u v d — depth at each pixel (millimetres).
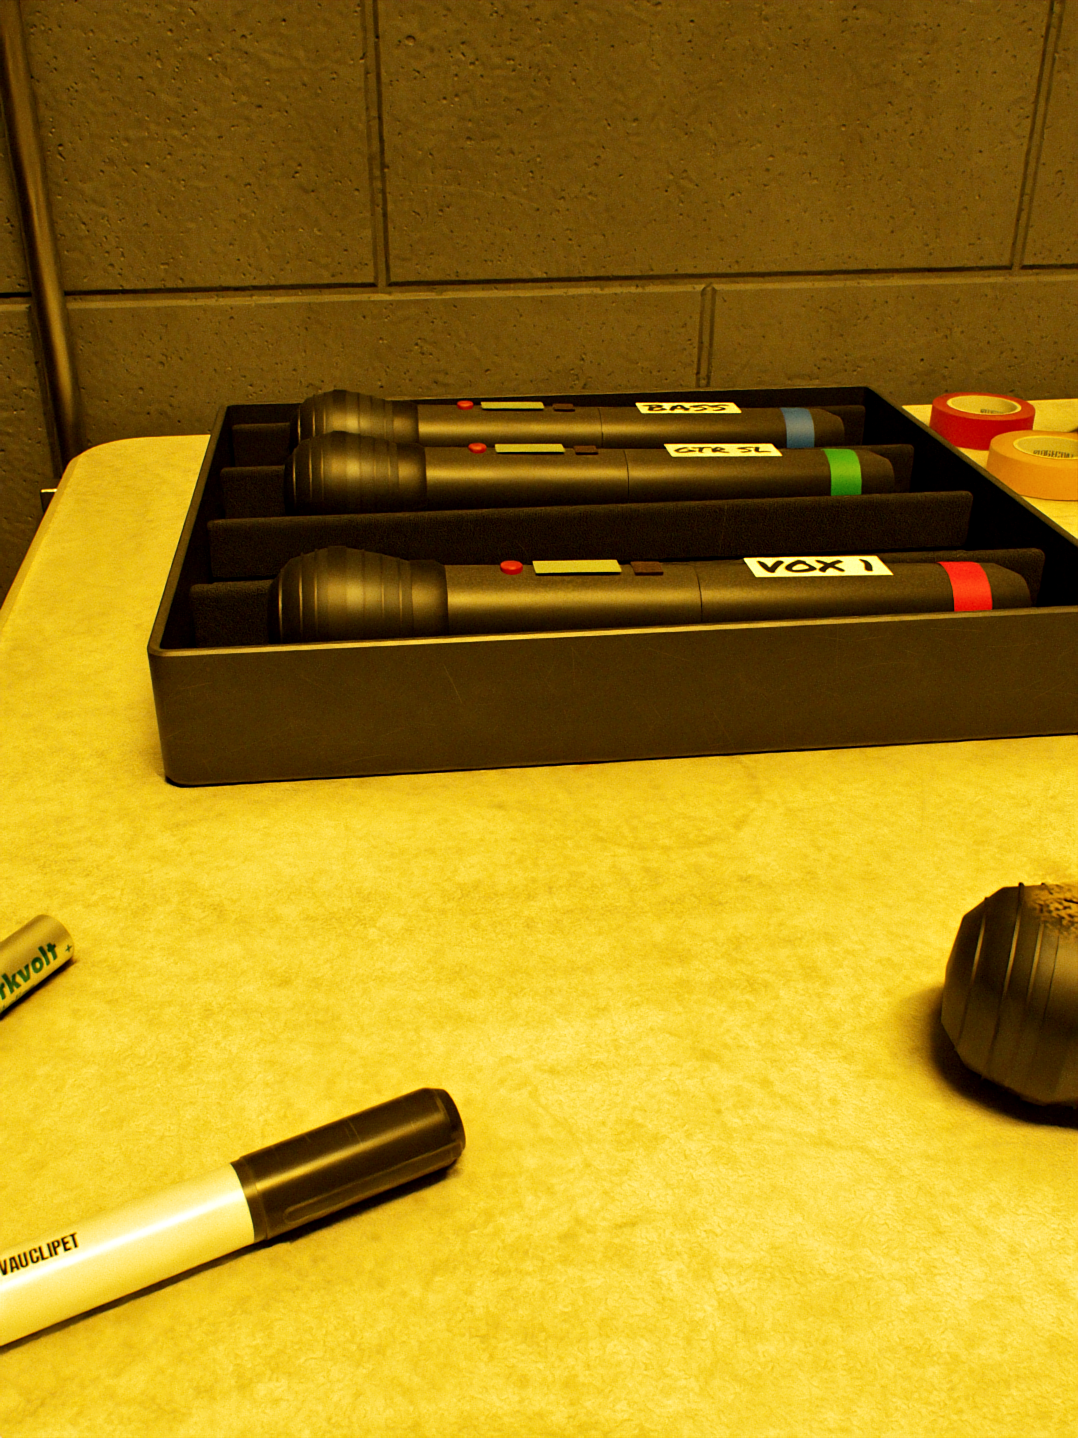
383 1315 273
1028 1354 266
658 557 592
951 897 400
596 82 791
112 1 735
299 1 749
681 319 863
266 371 838
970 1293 278
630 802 446
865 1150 313
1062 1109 324
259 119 773
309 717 445
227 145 776
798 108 815
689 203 831
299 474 580
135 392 832
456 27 767
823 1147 314
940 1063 338
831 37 800
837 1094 329
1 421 827
